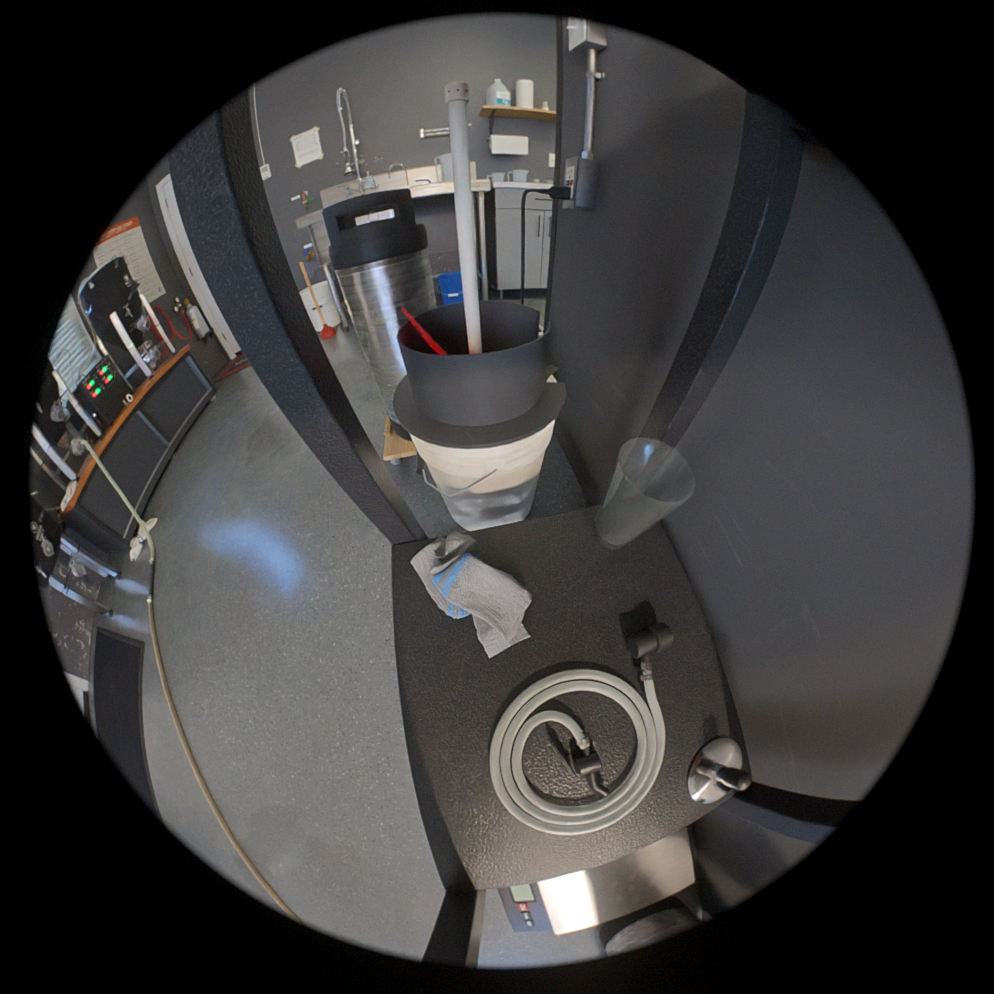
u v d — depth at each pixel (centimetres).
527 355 31.7
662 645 24.6
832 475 13.4
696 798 14.4
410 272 41.7
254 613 53.8
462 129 13.5
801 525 17.2
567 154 31.7
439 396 34.7
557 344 71.1
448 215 149.7
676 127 10.7
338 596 58.8
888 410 6.9
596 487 66.3
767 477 21.0
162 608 48.1
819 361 12.3
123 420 54.6
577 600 31.0
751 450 22.6
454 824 15.7
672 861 16.1
